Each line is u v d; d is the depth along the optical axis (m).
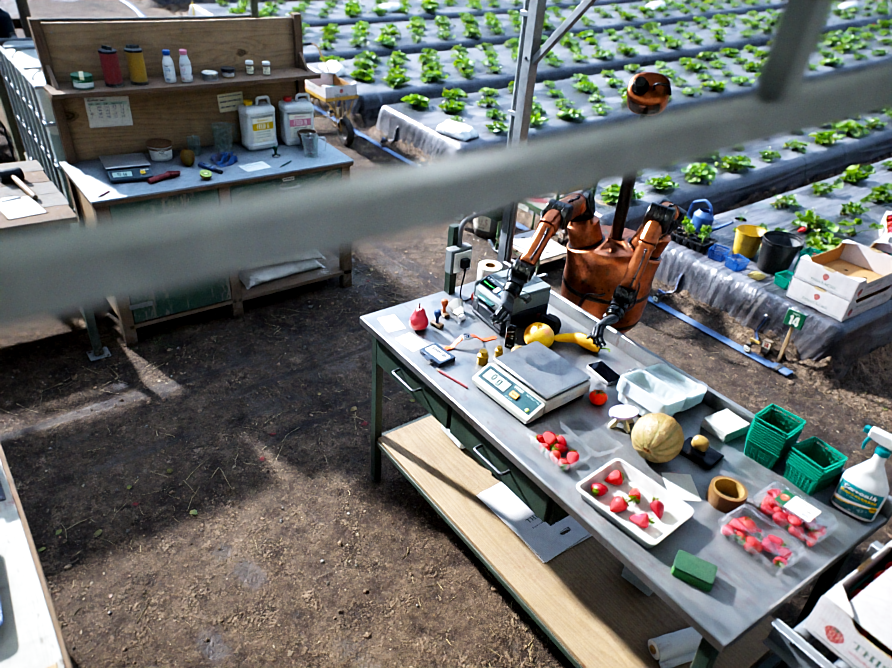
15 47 4.141
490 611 2.677
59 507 2.979
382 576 2.774
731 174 5.953
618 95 7.876
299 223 0.364
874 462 1.937
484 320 2.734
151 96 3.896
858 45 10.377
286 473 3.202
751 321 4.326
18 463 3.171
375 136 7.088
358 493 3.126
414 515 3.041
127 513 2.968
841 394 3.973
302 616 2.615
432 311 2.795
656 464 2.139
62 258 0.305
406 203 0.399
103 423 3.412
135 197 3.552
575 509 1.965
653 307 4.663
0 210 3.396
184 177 3.775
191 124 4.083
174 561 2.783
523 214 5.664
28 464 3.170
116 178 3.626
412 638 2.566
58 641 1.572
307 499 3.081
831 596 1.646
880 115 7.557
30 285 0.303
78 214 3.927
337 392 3.713
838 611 1.631
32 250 0.304
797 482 2.094
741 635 1.701
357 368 3.899
